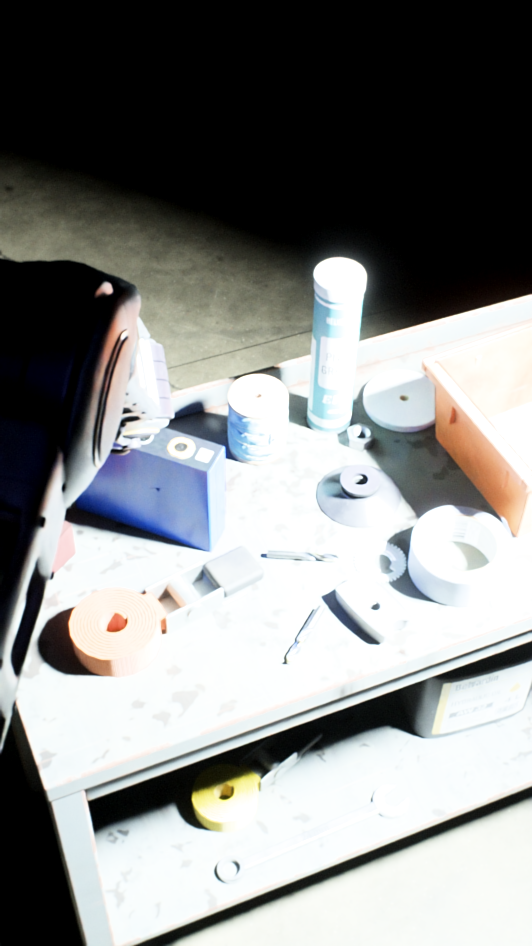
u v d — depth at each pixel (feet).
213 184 10.322
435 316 9.291
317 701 4.292
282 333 9.117
